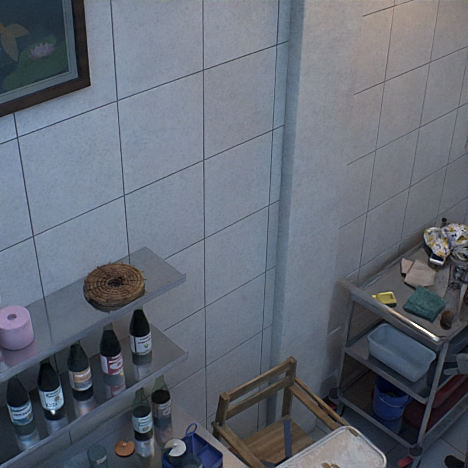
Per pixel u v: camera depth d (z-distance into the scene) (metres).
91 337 2.375
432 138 3.360
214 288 2.715
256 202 2.662
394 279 3.375
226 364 2.998
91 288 2.150
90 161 2.057
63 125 1.940
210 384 2.982
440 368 3.069
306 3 2.287
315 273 3.042
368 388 3.681
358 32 2.533
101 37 1.898
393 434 3.431
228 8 2.157
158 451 2.579
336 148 2.750
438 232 3.600
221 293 2.759
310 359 3.348
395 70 2.905
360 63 2.725
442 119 3.348
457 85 3.309
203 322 2.761
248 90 2.374
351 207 3.129
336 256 3.222
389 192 3.299
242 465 2.539
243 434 3.360
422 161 3.388
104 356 2.267
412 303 3.218
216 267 2.668
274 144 2.587
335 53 2.497
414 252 3.540
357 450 2.735
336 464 2.683
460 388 3.683
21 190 1.938
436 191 3.624
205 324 2.779
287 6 2.323
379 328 3.427
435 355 3.289
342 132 2.731
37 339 2.007
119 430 2.650
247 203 2.628
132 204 2.243
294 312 3.064
